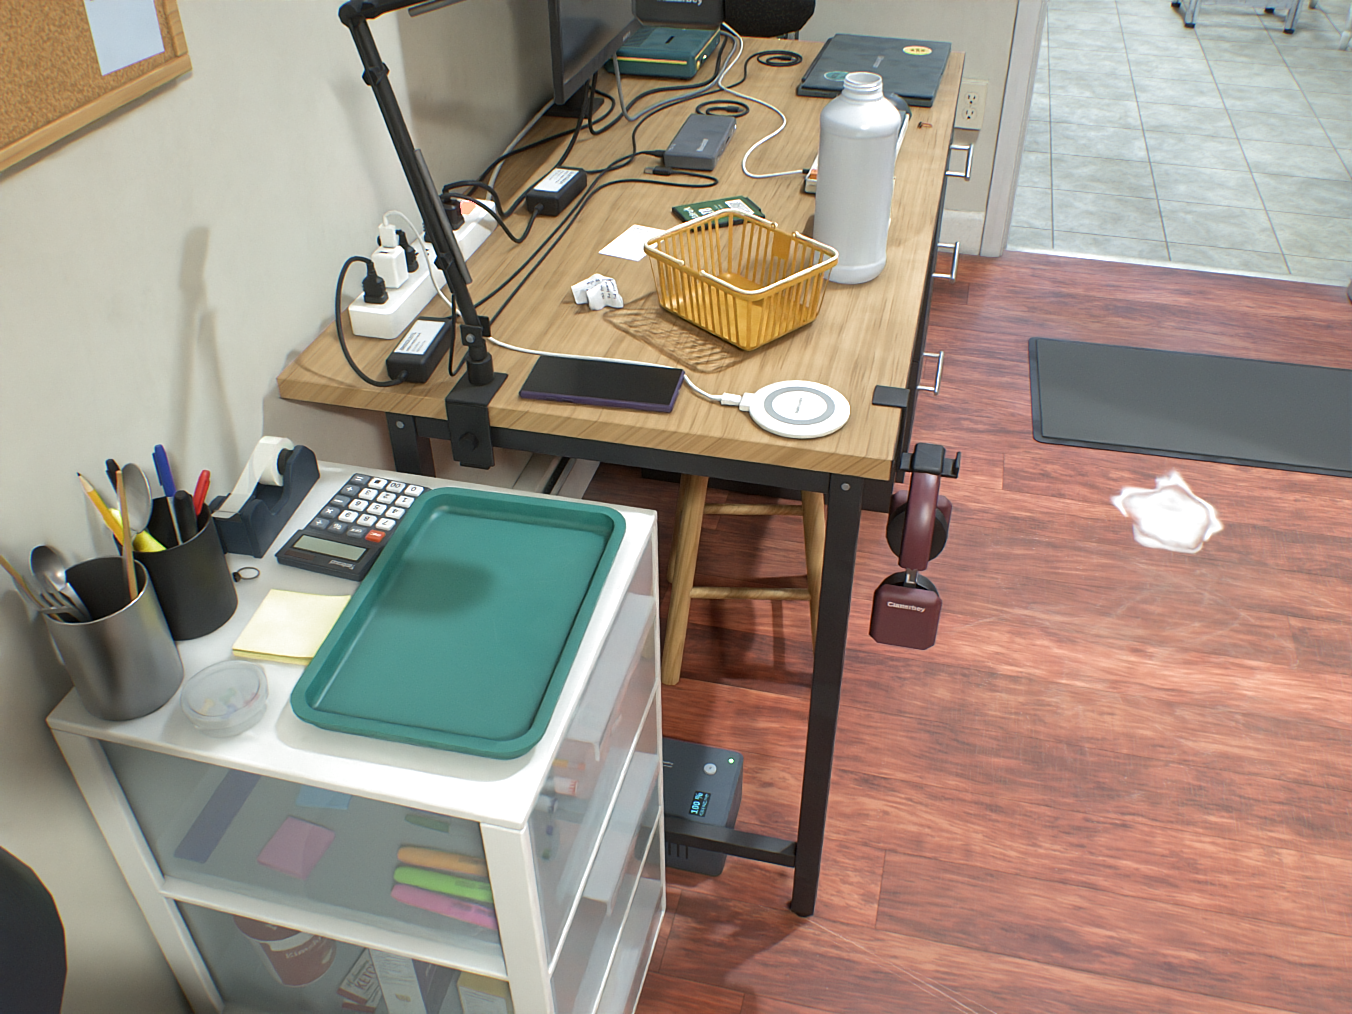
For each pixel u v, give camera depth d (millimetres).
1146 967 1450
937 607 1161
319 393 1168
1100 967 1451
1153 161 3631
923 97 1801
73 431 921
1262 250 3114
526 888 883
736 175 1588
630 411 1115
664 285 1268
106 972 1057
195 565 947
